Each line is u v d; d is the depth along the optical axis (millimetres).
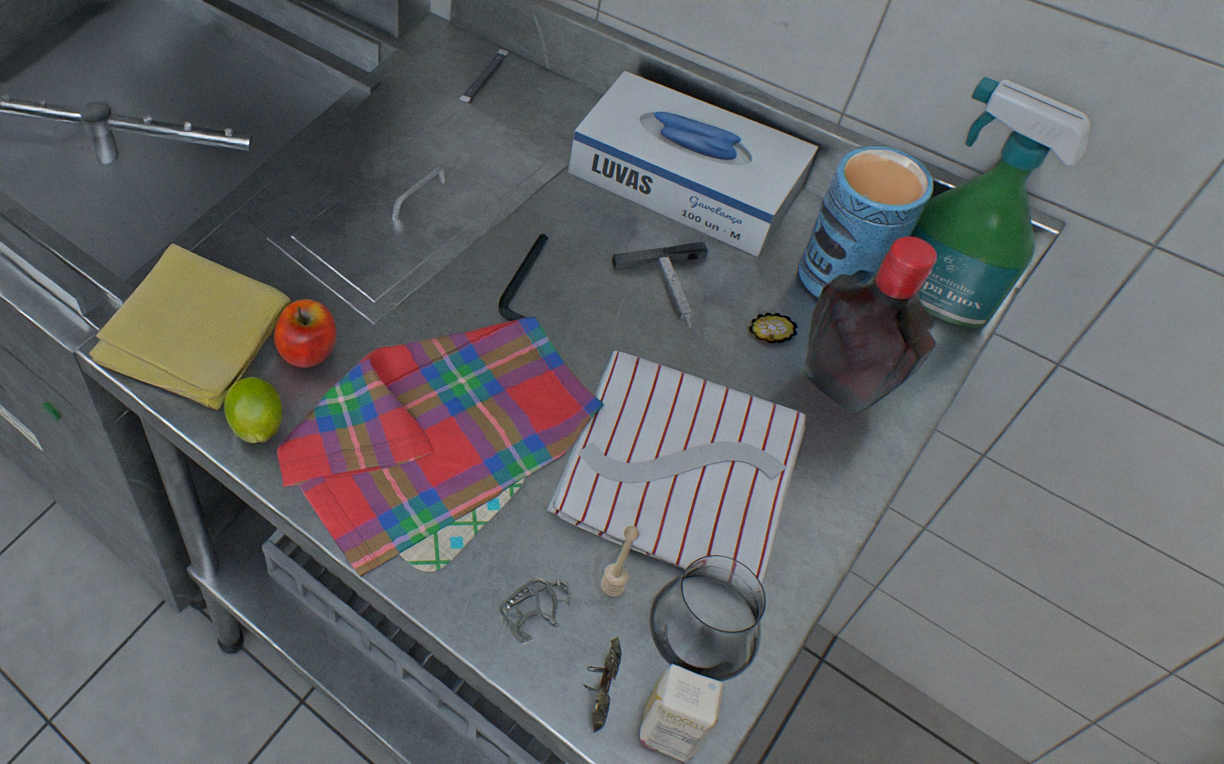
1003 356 1235
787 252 1196
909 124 1135
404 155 1332
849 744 1703
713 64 1258
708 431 1057
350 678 1539
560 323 1163
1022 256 1029
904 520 1518
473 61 1436
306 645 1574
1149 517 1235
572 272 1205
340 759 1755
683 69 1263
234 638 1845
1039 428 1263
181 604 1769
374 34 1506
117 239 1508
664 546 983
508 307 1171
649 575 984
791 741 1713
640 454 1050
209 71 1712
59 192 1574
